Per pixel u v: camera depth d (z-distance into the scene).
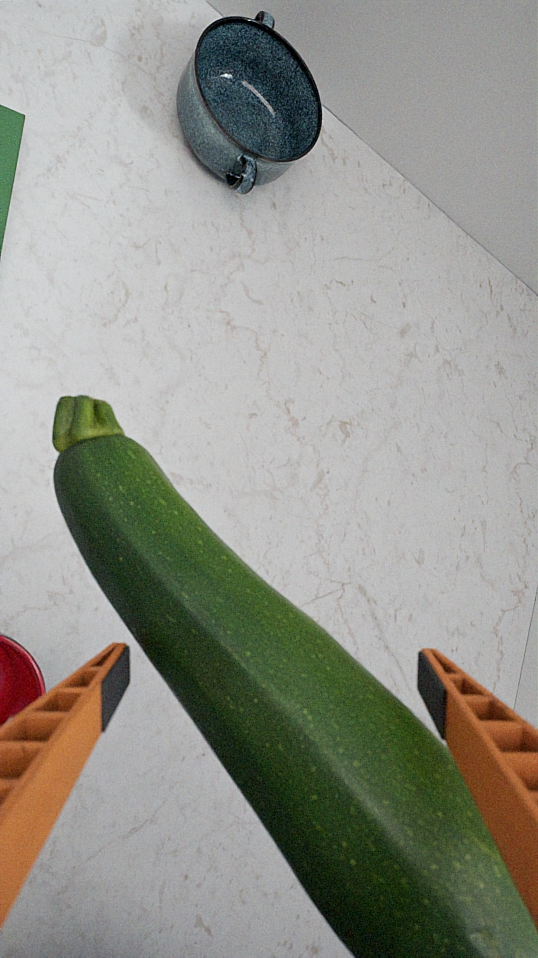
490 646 0.655
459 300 0.688
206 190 0.536
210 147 0.499
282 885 0.503
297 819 0.142
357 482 0.587
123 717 0.453
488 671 0.650
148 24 0.524
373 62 0.557
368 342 0.613
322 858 0.139
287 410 0.555
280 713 0.148
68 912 0.420
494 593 0.667
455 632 0.632
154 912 0.449
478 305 0.704
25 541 0.431
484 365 0.698
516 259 0.719
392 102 0.587
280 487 0.543
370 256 0.626
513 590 0.683
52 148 0.470
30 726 0.128
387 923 0.131
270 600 0.167
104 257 0.482
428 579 0.620
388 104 0.591
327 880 0.138
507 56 0.515
